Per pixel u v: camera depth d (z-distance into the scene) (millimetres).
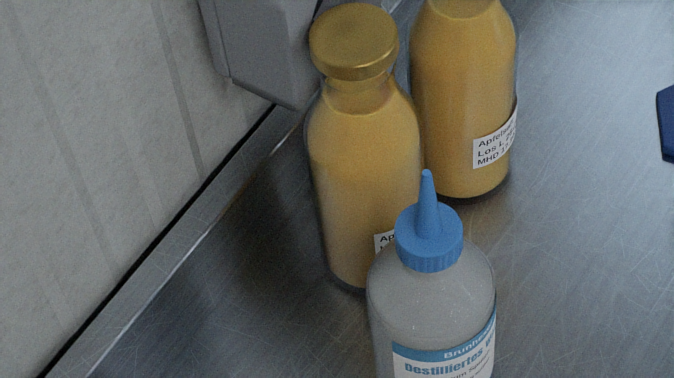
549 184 697
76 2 510
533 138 717
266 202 667
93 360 585
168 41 580
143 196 619
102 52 538
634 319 643
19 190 527
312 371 640
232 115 662
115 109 566
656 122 717
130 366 613
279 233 692
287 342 651
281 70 562
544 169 704
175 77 597
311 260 680
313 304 663
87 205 577
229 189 638
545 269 665
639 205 684
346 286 668
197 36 600
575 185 695
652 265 661
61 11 505
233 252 658
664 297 649
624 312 646
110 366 595
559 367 630
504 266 668
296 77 563
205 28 575
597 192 691
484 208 691
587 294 654
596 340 637
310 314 660
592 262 665
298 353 647
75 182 561
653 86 733
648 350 632
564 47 756
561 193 693
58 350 611
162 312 618
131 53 556
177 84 601
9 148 509
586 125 720
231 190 637
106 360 590
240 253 666
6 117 500
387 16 544
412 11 729
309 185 706
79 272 594
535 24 770
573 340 638
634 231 674
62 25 509
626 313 645
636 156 704
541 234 678
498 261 670
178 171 634
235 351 650
